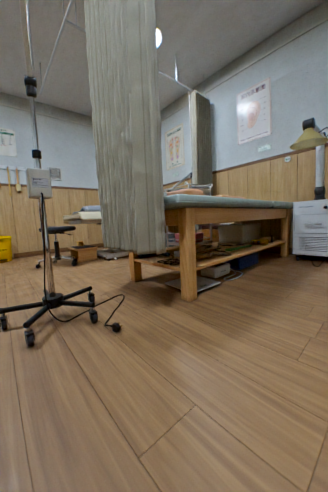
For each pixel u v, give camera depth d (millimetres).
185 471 360
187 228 1103
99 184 1313
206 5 1864
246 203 1485
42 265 2474
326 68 1893
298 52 2049
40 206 950
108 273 1916
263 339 759
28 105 3170
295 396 504
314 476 333
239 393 527
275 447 389
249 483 334
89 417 479
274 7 1887
